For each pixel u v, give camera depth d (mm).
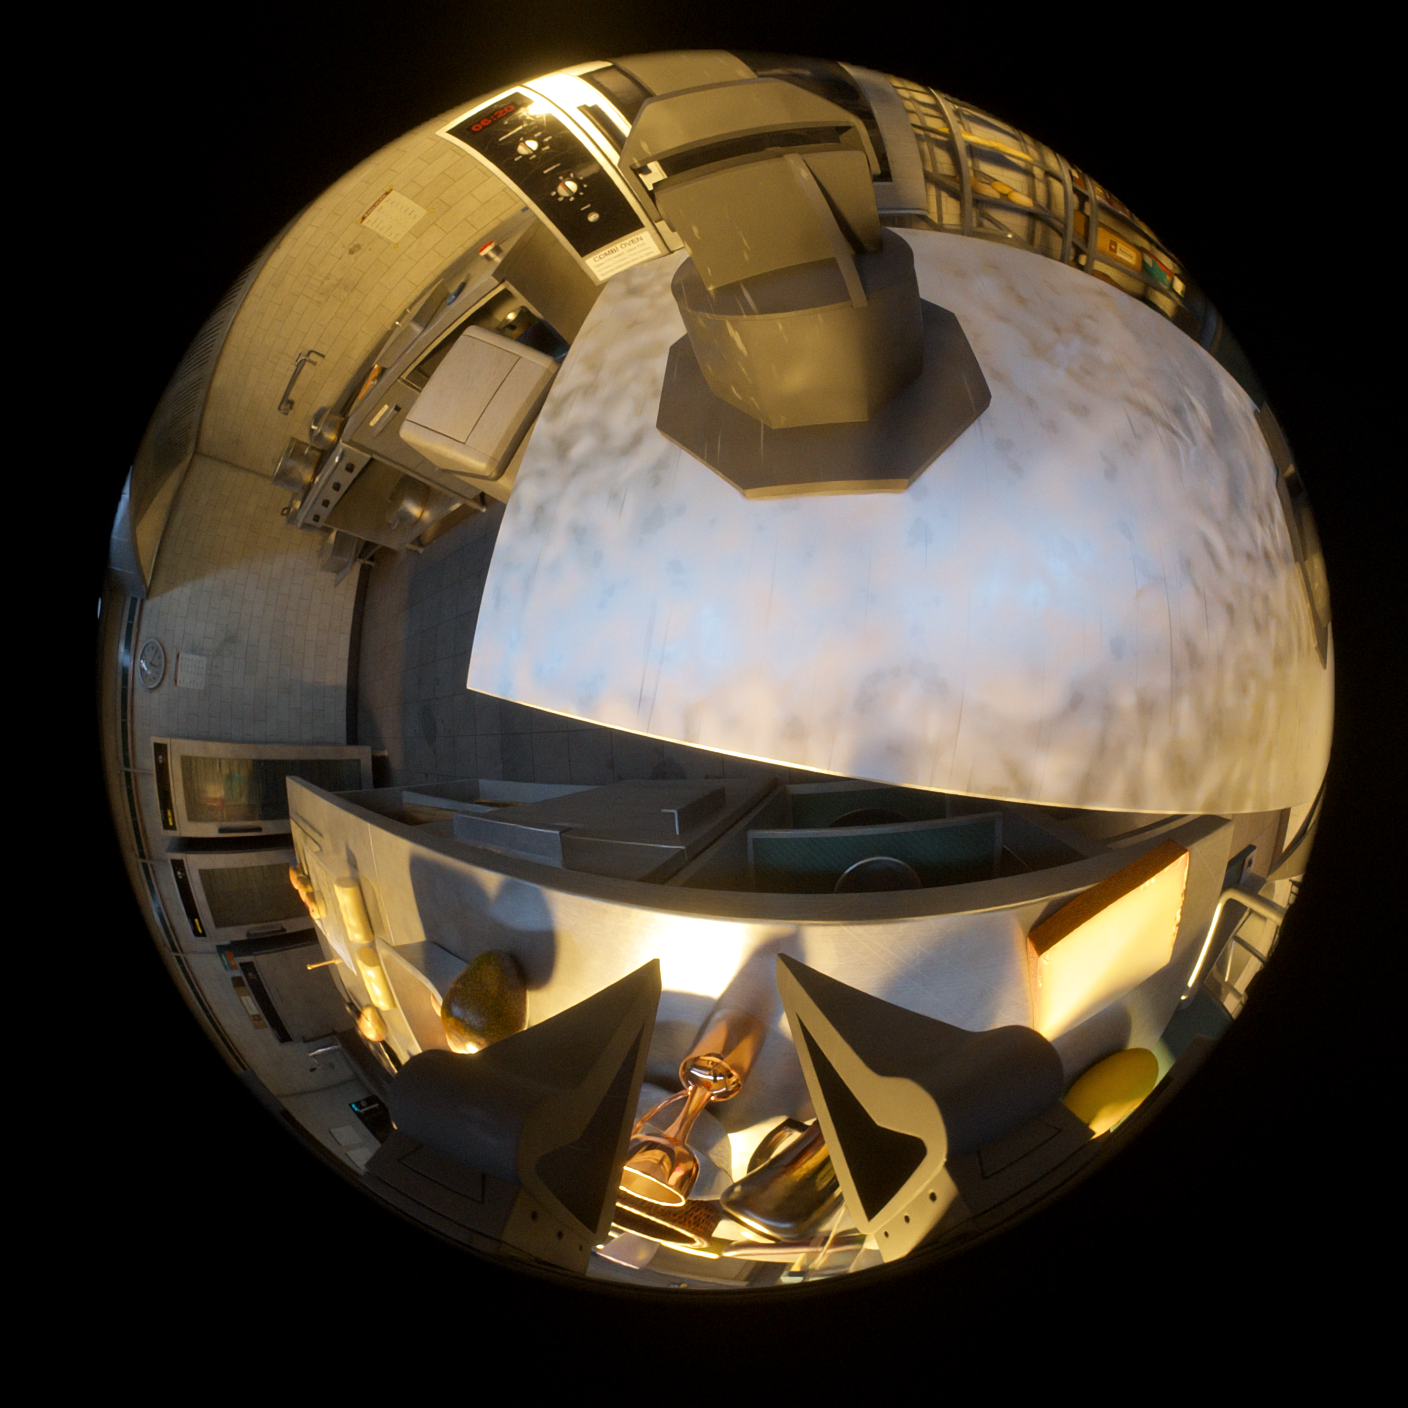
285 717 1581
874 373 137
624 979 72
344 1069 884
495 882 261
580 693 221
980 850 463
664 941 205
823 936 175
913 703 158
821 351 126
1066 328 123
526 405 722
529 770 1411
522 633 244
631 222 459
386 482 1666
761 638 186
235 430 696
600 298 279
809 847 557
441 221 483
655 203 76
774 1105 164
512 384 684
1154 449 104
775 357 134
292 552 1620
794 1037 67
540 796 1227
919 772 154
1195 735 94
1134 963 89
